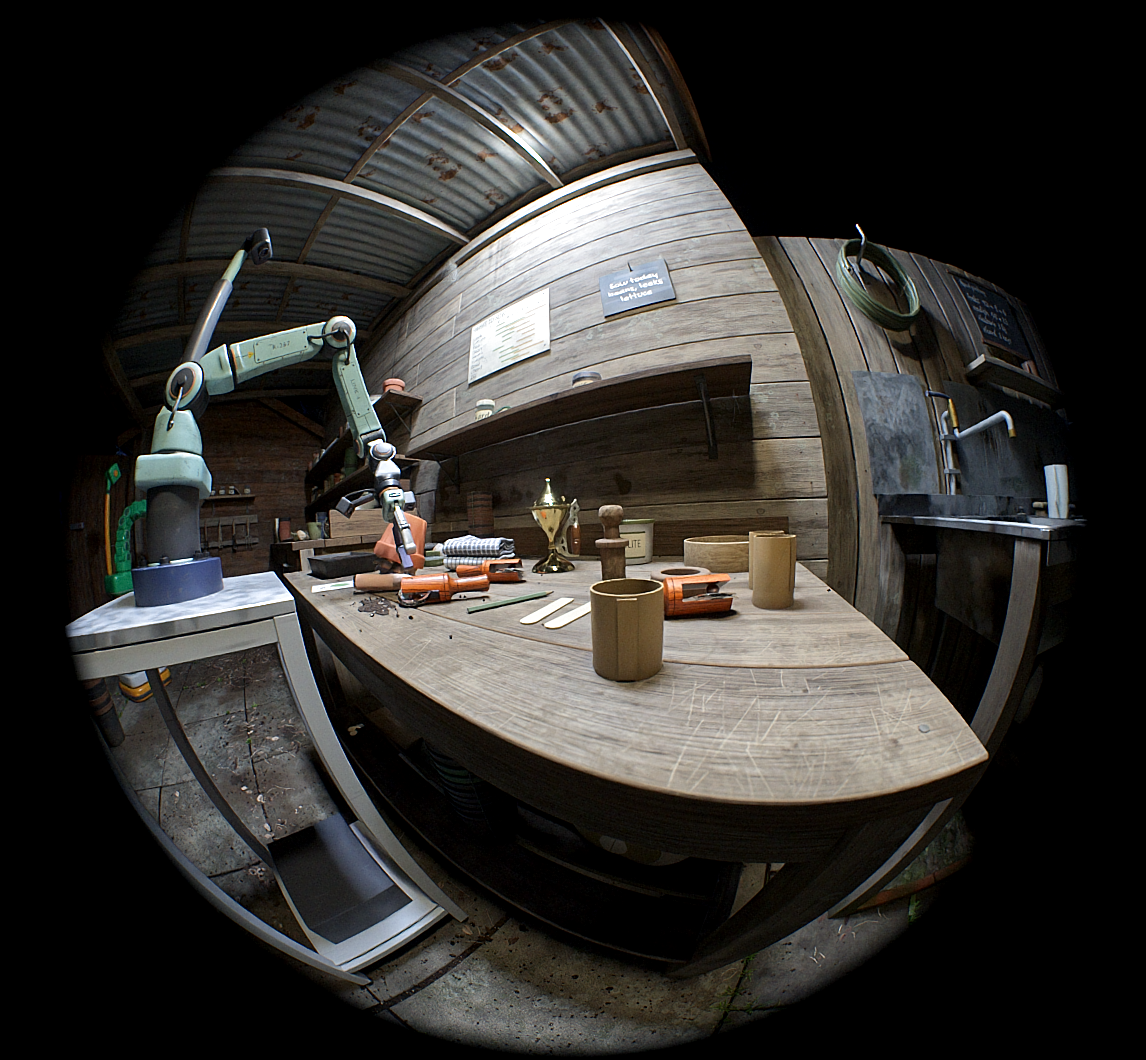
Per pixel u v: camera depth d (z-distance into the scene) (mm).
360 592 443
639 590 212
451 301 1168
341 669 914
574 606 351
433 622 300
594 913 201
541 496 611
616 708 144
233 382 198
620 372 782
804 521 576
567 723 133
